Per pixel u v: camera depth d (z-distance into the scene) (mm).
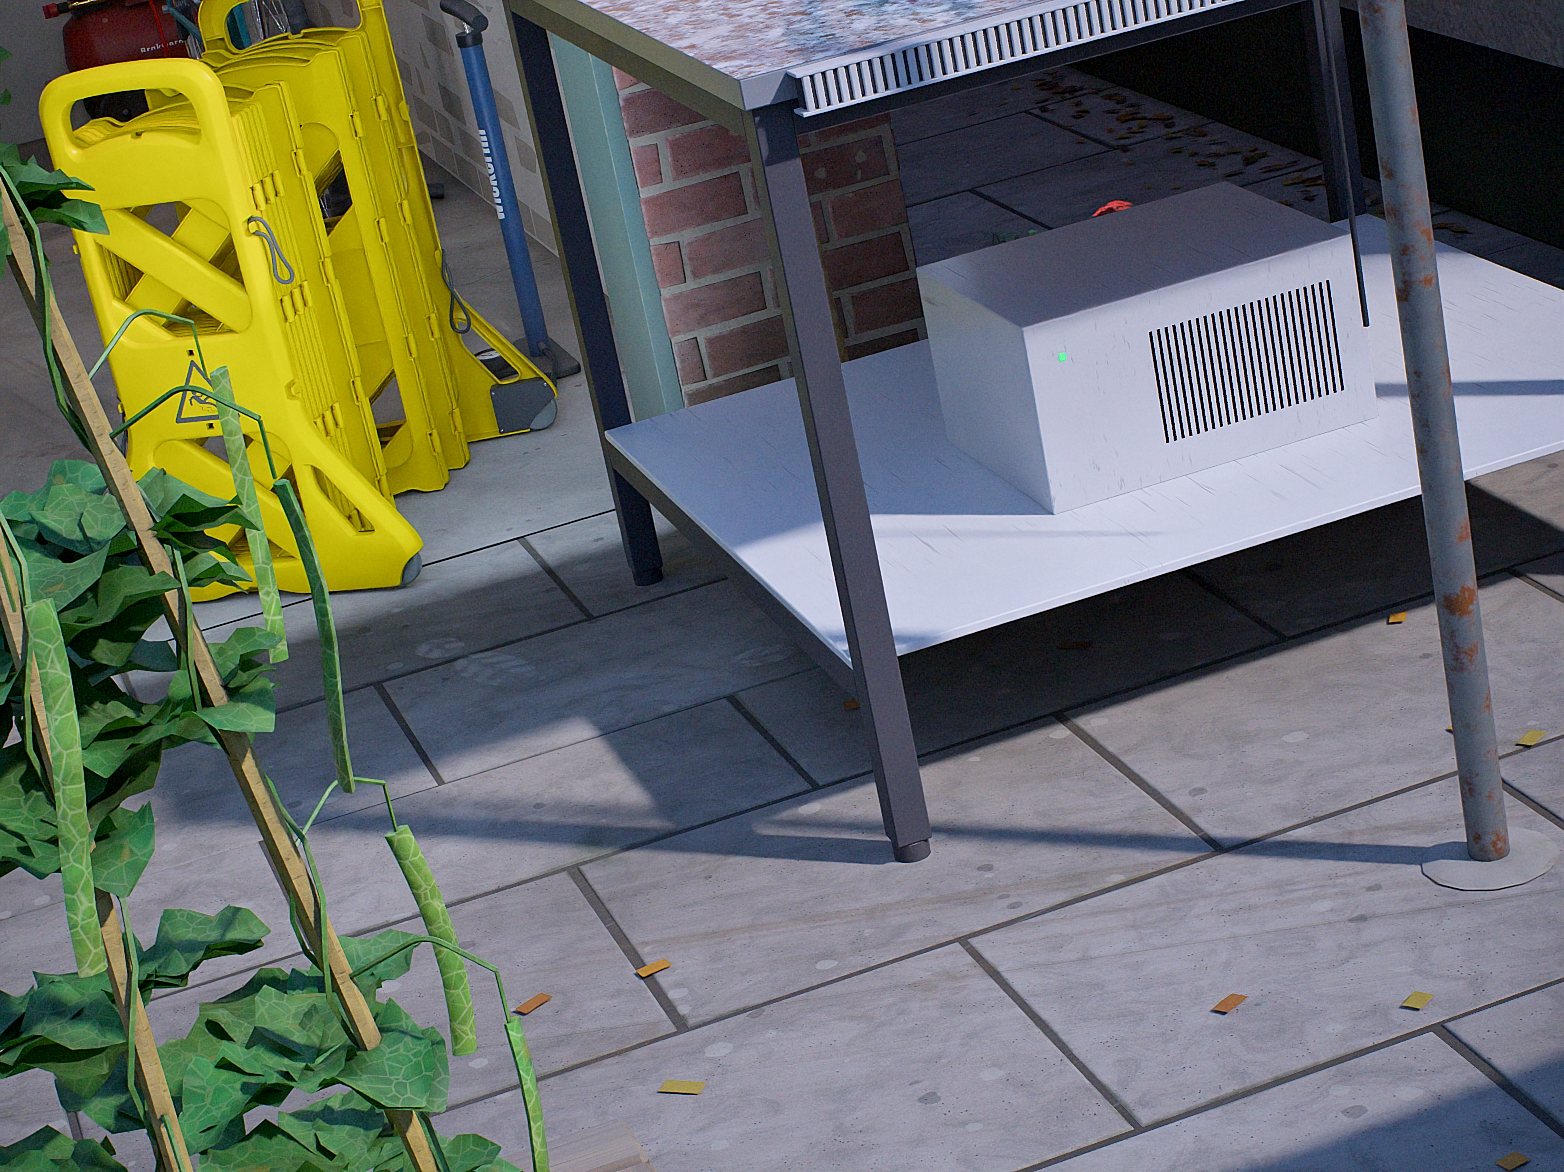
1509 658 3834
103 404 5988
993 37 3346
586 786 3997
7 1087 3546
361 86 5021
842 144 4866
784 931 3541
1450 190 5520
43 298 1591
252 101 4659
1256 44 6084
